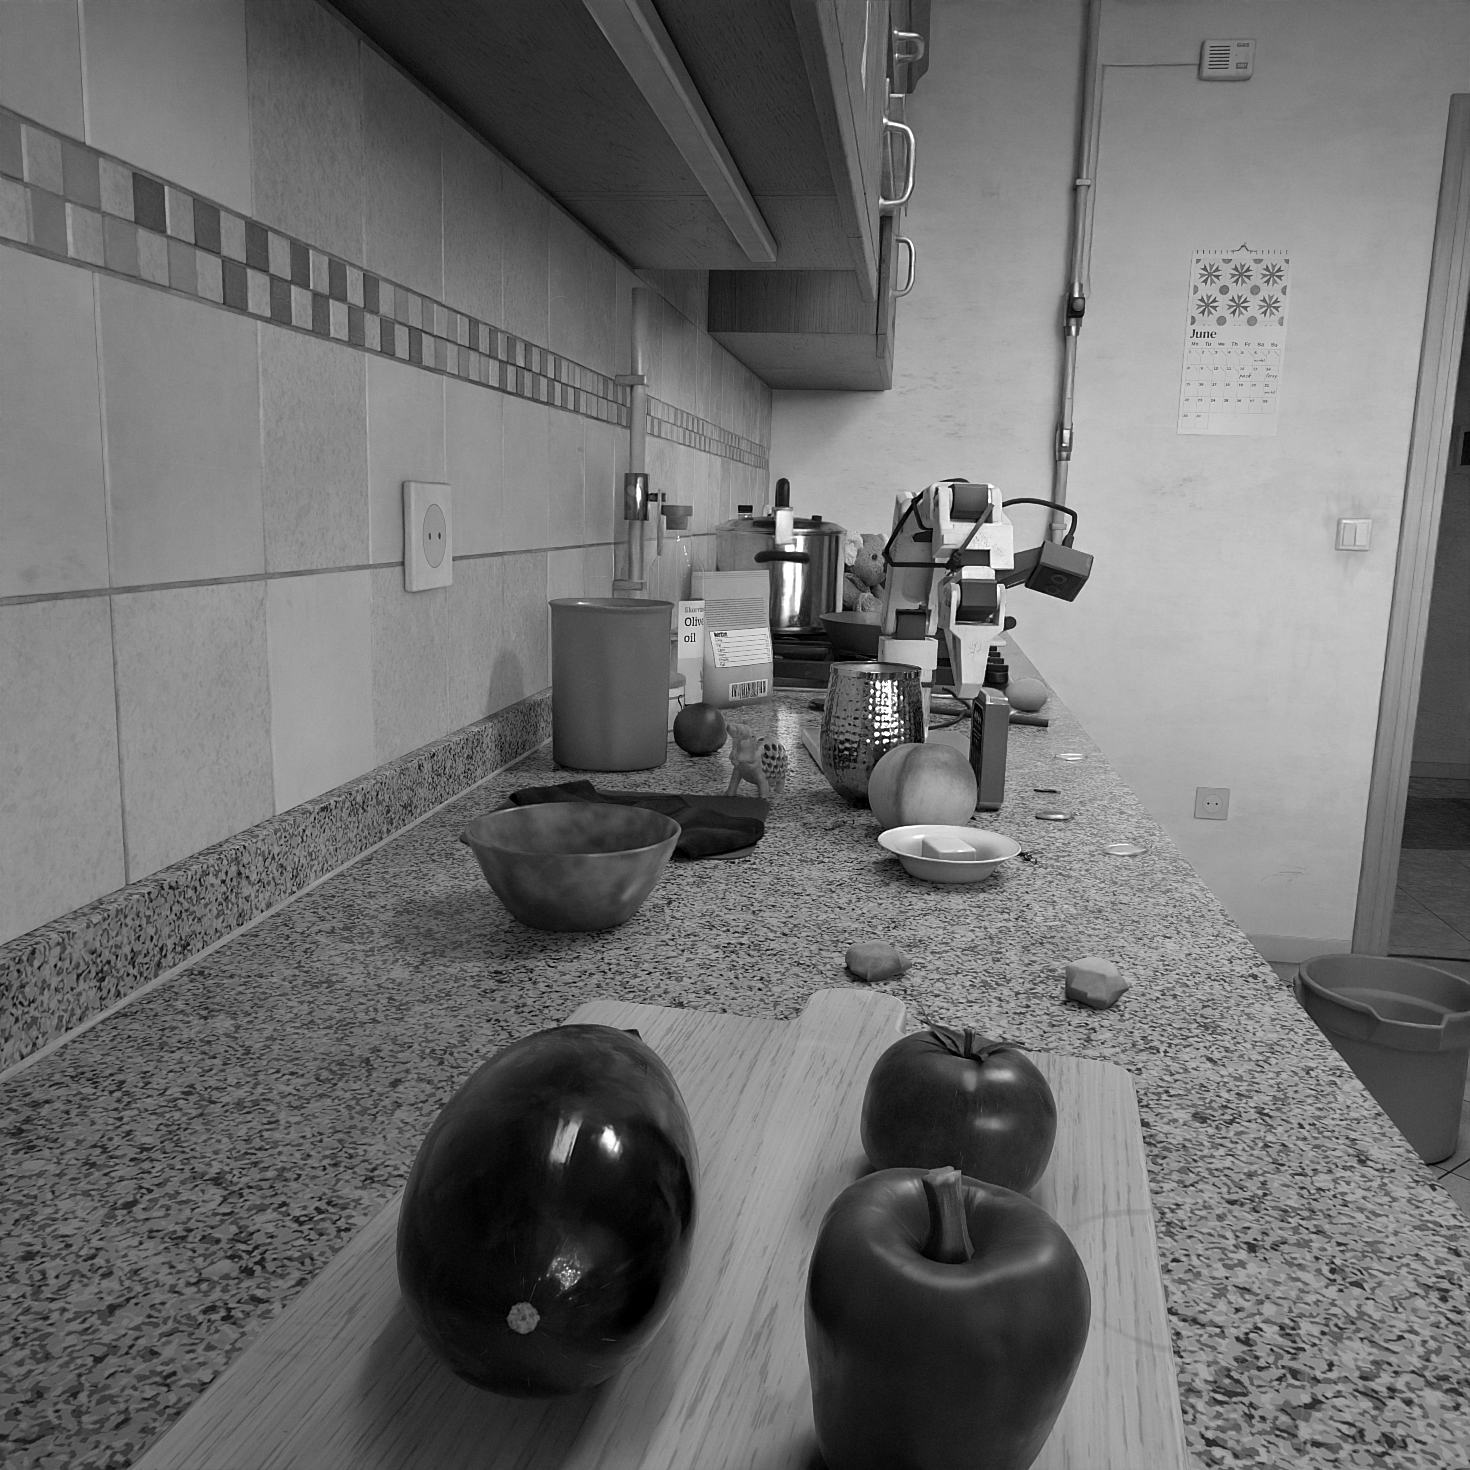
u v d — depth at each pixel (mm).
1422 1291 419
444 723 1079
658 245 1540
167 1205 449
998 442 3278
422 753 1007
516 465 1236
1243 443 3198
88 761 609
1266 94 3060
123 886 642
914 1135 414
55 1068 552
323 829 831
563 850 822
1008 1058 431
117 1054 568
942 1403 271
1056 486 3233
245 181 722
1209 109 3082
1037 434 3262
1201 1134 523
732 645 1596
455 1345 298
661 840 795
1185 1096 557
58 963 574
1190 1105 548
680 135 1006
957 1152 408
